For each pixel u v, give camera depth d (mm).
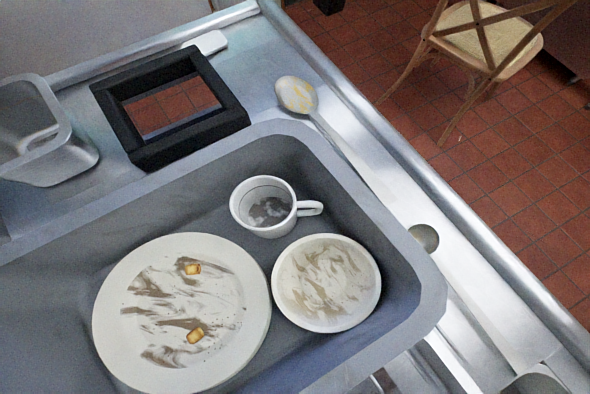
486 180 1441
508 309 412
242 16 589
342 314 375
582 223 1366
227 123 470
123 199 336
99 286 420
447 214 453
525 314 409
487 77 1126
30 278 349
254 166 412
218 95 485
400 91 1623
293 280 404
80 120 519
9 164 381
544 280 1280
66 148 418
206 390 376
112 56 541
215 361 364
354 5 1849
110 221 345
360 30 1777
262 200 457
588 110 1578
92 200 468
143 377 356
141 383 352
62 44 1415
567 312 392
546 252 1321
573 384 381
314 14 1823
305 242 386
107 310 380
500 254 417
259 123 370
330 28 1783
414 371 385
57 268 367
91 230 341
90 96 537
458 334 401
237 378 380
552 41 1518
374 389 379
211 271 411
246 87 543
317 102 517
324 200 422
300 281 416
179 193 371
